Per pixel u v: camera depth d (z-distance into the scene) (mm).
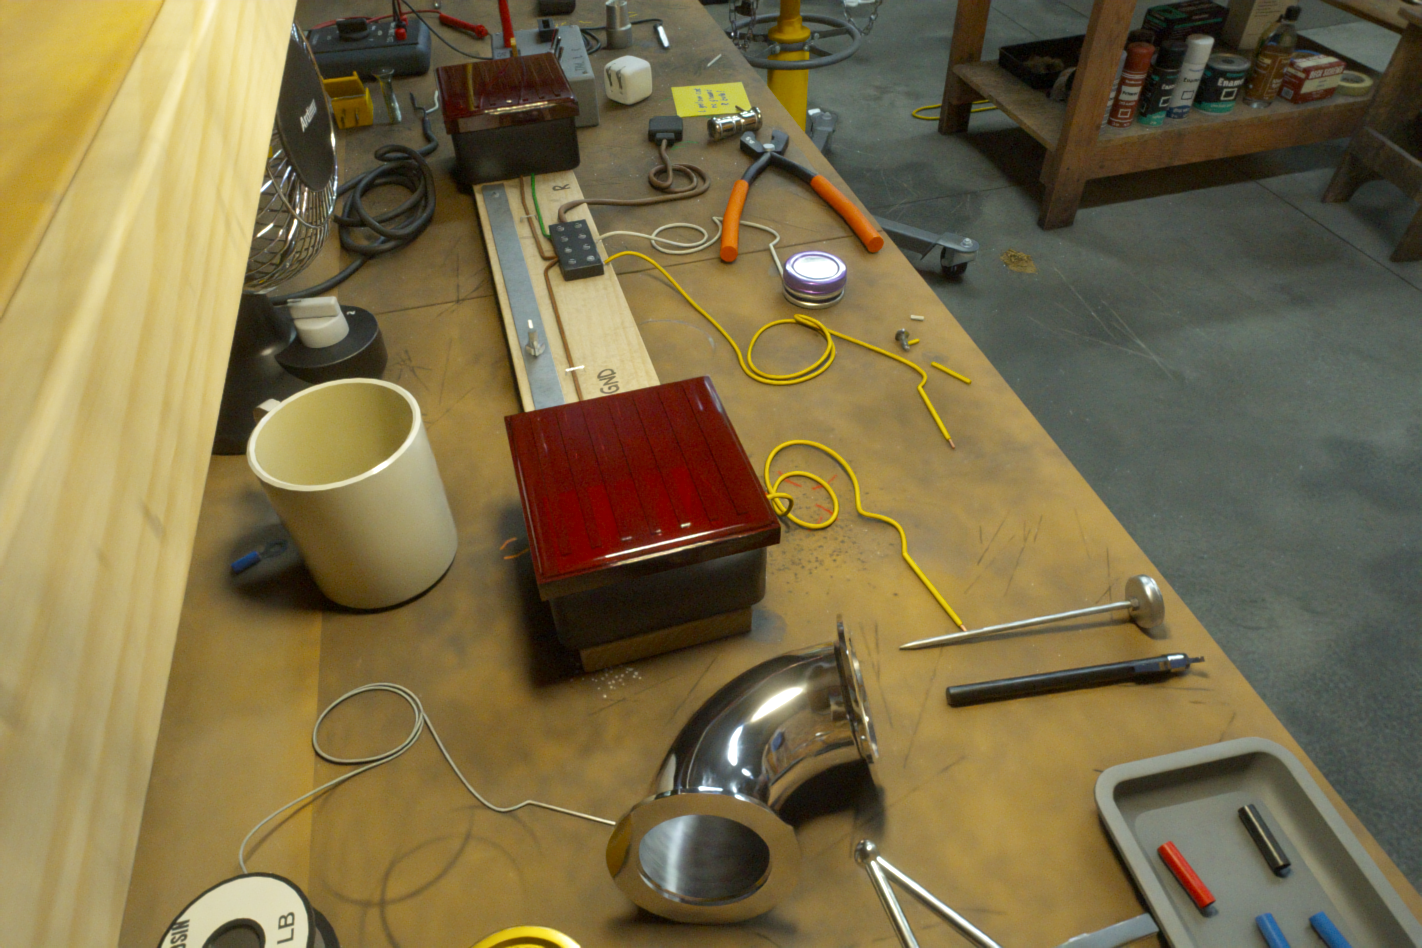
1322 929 346
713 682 442
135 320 124
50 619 90
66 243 123
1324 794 393
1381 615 1536
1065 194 2393
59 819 85
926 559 493
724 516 486
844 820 391
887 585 481
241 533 522
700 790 326
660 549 471
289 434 462
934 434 564
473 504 533
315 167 504
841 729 367
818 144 2653
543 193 765
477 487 543
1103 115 2256
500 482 546
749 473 545
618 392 573
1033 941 354
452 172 839
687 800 327
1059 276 2300
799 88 2184
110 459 109
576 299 649
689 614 438
